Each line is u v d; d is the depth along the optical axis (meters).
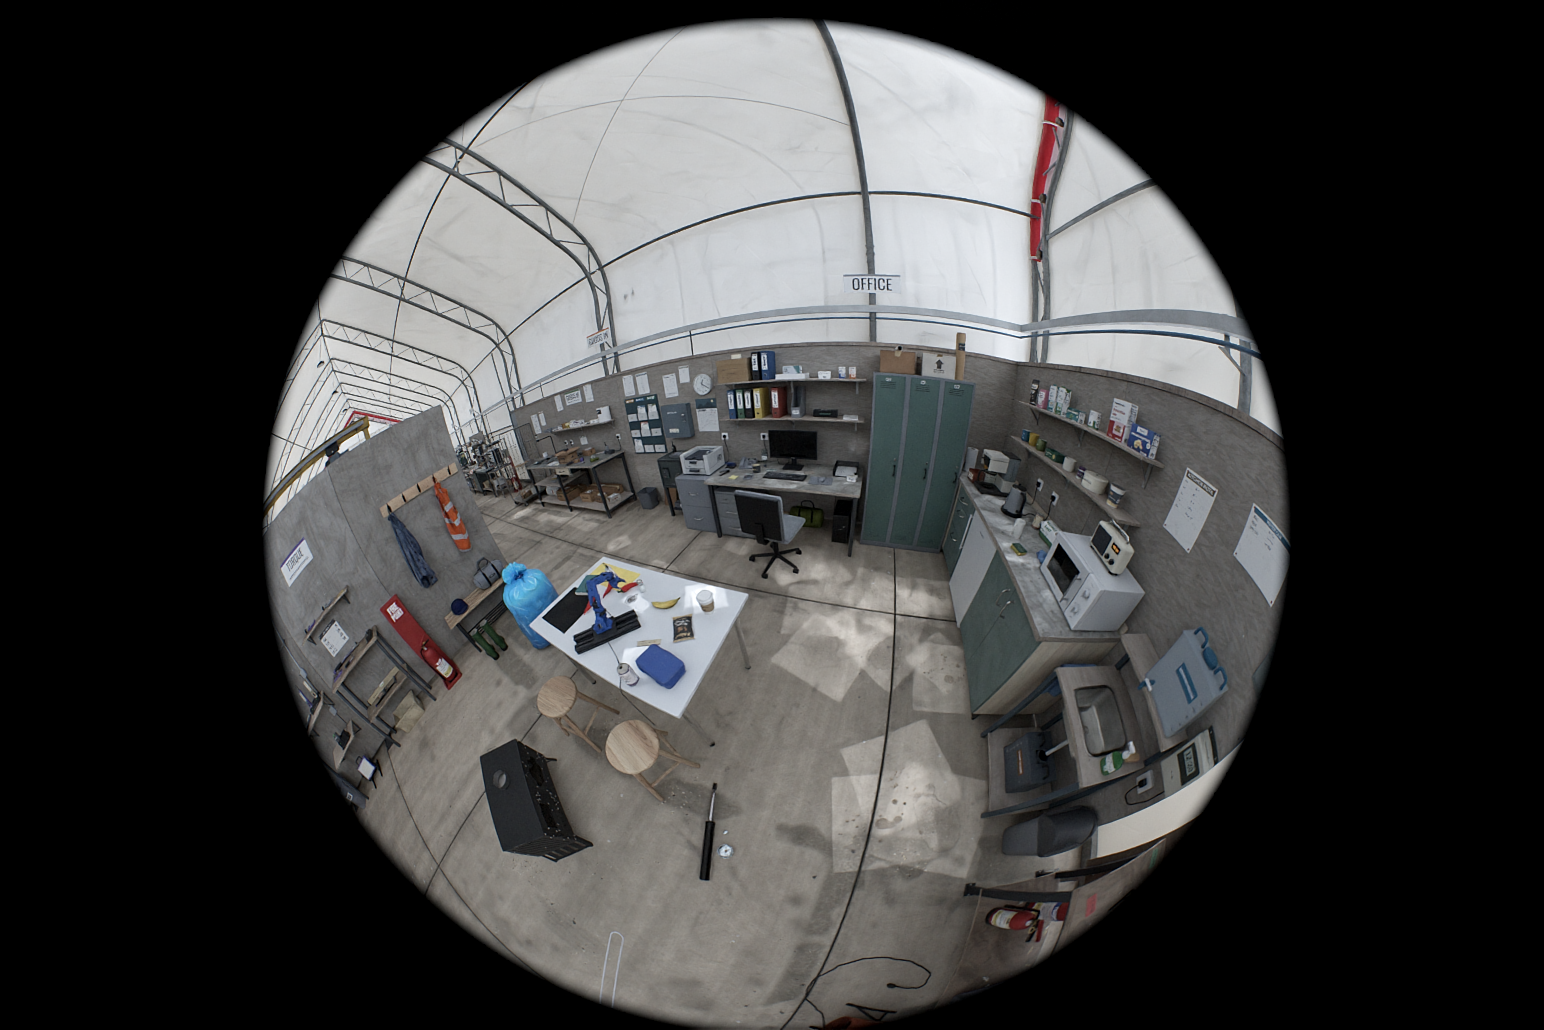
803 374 2.479
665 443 3.698
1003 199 1.019
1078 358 1.286
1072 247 0.780
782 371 2.743
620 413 3.667
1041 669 0.932
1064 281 1.100
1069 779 0.605
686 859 0.768
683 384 3.150
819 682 1.734
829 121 0.805
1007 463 1.782
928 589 2.375
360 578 0.672
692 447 3.606
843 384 2.628
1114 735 0.432
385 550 0.954
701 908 0.523
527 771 0.784
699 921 0.450
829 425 2.910
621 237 2.269
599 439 4.072
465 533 1.716
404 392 4.636
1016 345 2.016
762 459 3.137
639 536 3.457
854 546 3.029
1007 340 2.034
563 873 0.497
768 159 1.344
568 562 3.021
